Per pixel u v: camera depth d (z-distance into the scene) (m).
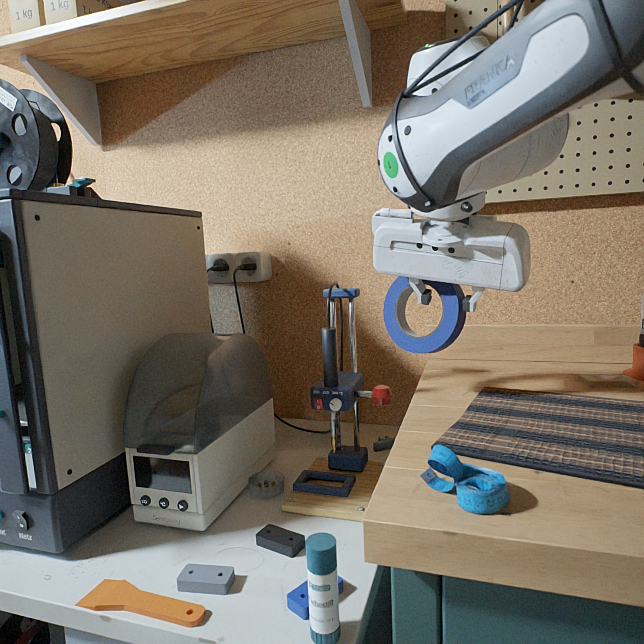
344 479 0.749
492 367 0.874
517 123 0.318
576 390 0.717
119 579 0.566
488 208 0.907
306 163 1.003
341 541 0.620
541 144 0.424
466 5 0.845
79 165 1.179
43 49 0.932
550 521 0.384
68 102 1.050
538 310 0.907
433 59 0.467
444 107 0.362
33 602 0.542
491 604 0.400
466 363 0.913
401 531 0.391
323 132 0.982
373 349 1.018
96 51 0.952
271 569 0.571
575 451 0.502
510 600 0.394
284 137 1.009
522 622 0.394
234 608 0.511
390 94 0.931
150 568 0.584
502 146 0.352
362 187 0.974
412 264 0.633
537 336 0.894
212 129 1.057
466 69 0.338
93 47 0.934
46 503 0.590
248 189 1.051
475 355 0.933
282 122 1.006
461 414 0.638
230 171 1.058
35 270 0.564
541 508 0.404
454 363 0.917
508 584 0.370
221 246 1.092
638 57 0.255
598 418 0.591
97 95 1.134
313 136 0.990
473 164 0.381
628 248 0.847
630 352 0.850
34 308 0.565
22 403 0.773
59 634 0.581
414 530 0.387
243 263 1.042
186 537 0.645
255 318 1.093
